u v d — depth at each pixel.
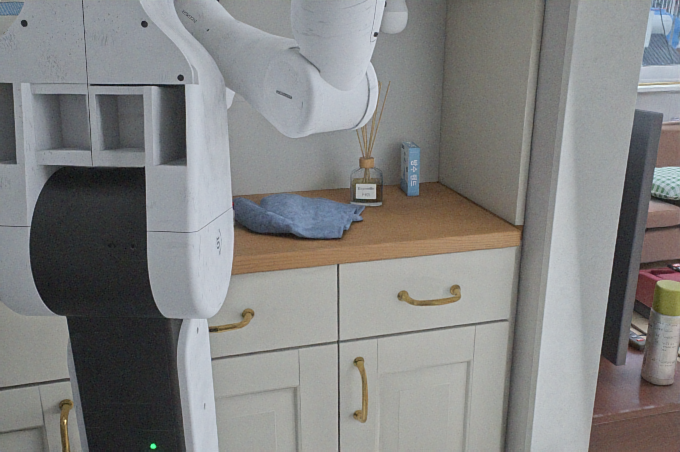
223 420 1.051
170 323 0.619
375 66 1.316
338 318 1.058
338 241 1.030
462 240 1.055
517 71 1.061
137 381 0.640
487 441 1.215
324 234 1.033
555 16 0.978
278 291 1.006
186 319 0.659
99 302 0.577
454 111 1.316
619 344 1.339
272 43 0.643
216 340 1.003
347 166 1.366
